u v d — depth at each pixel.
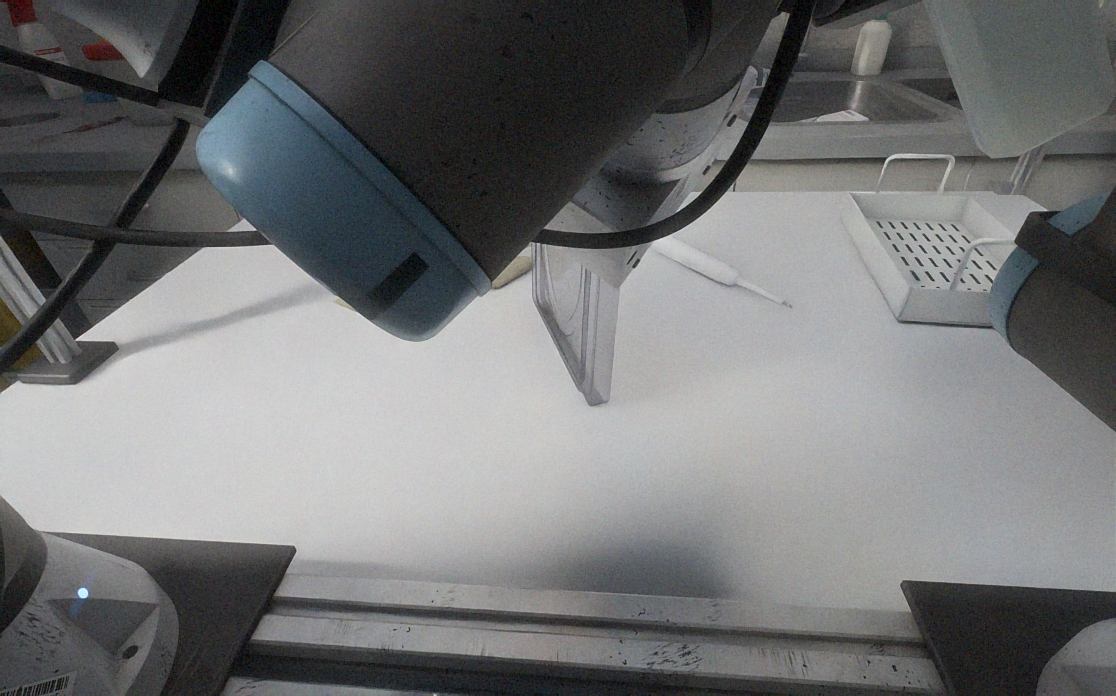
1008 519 0.378
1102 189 0.980
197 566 0.318
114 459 0.453
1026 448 0.429
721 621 0.288
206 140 0.094
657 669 0.270
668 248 0.699
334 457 0.446
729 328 0.578
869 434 0.447
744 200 0.867
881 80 1.291
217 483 0.428
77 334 1.366
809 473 0.416
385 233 0.094
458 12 0.092
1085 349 0.221
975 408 0.468
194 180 1.058
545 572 0.357
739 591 0.342
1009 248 0.643
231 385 0.528
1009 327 0.262
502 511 0.397
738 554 0.363
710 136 0.209
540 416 0.478
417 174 0.093
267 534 0.388
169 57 0.149
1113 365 0.211
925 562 0.354
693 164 0.226
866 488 0.403
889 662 0.269
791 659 0.272
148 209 1.100
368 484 0.422
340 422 0.480
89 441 0.471
